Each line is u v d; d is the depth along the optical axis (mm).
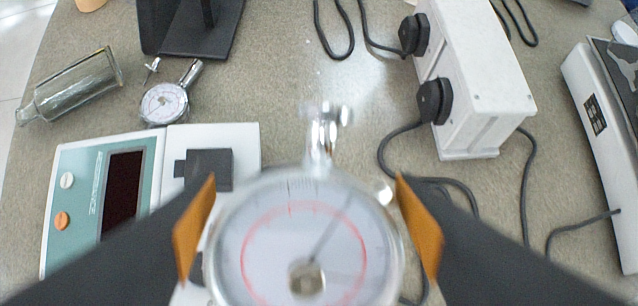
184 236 88
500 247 73
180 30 538
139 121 485
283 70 529
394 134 479
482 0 460
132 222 86
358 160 476
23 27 1674
